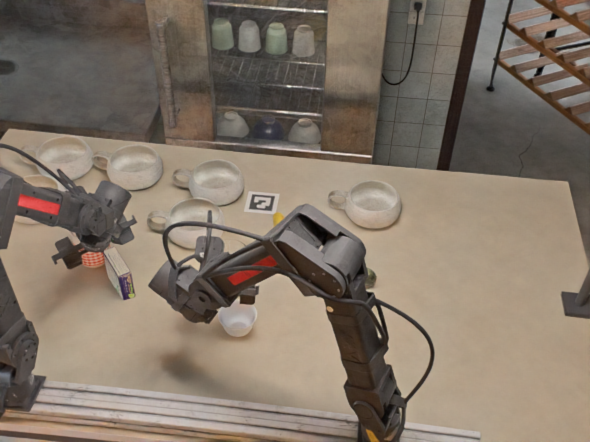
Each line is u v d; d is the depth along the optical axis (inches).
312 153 79.02
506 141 129.12
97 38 89.40
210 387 51.47
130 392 49.68
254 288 51.12
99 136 76.03
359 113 74.81
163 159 70.97
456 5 86.67
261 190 67.81
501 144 128.43
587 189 119.53
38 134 73.42
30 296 57.50
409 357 53.80
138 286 58.47
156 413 48.56
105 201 51.00
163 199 66.52
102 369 52.48
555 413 50.69
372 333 41.88
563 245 63.14
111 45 88.28
